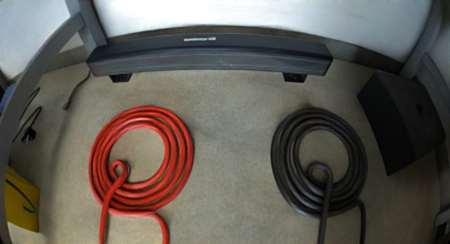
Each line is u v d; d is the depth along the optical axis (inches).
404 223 6.72
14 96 4.37
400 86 10.11
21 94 5.07
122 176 8.96
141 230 8.03
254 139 11.39
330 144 11.15
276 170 9.86
